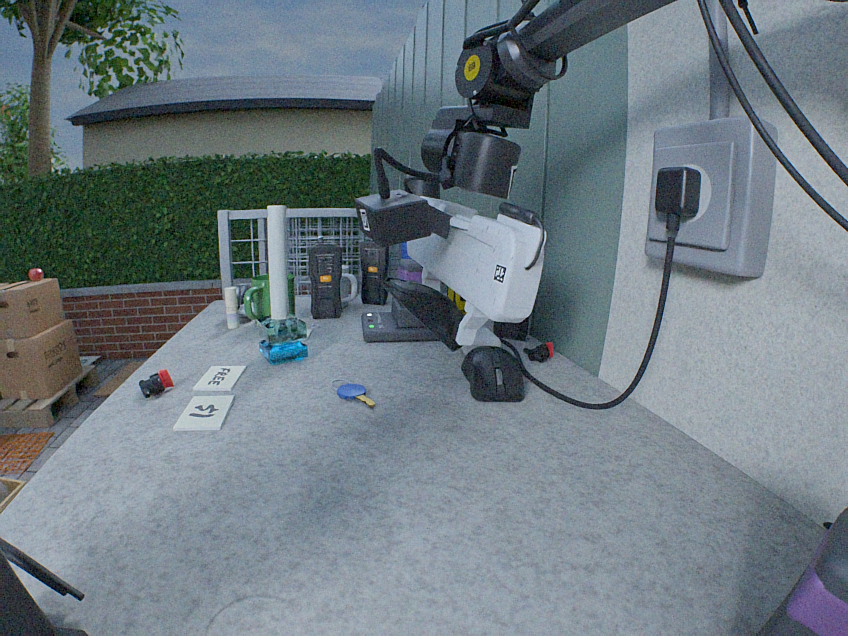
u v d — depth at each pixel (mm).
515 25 239
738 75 233
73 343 1825
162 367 439
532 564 195
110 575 156
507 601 171
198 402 355
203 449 286
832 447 187
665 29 293
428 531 222
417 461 293
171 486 238
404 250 756
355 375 449
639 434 329
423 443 318
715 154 235
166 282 2493
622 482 263
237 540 201
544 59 266
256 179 2512
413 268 565
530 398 404
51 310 1643
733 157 221
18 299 1396
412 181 711
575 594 172
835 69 153
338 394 392
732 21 124
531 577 186
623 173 405
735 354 277
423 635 153
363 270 782
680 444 308
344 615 161
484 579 186
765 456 243
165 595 154
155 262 2486
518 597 174
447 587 181
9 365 1441
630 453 300
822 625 71
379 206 301
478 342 498
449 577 188
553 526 224
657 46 309
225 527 209
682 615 149
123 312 2378
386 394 405
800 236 211
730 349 282
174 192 2374
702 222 257
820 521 187
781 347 233
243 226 2585
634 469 277
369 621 159
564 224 539
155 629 134
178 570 172
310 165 2577
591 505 241
